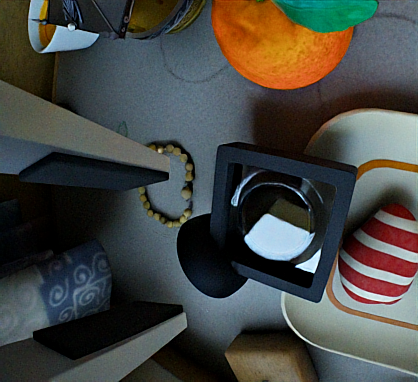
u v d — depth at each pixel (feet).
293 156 0.423
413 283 0.439
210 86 0.578
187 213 0.671
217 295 0.509
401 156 0.410
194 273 0.489
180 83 0.615
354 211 0.475
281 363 0.548
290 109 0.505
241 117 0.560
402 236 0.377
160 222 0.726
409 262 0.369
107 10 0.354
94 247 0.660
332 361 0.581
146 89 0.670
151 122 0.686
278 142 0.534
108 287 0.704
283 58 0.321
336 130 0.430
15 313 0.469
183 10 0.468
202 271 0.483
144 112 0.691
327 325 0.541
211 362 0.804
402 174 0.416
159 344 0.177
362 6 0.170
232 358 0.621
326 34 0.296
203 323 0.771
